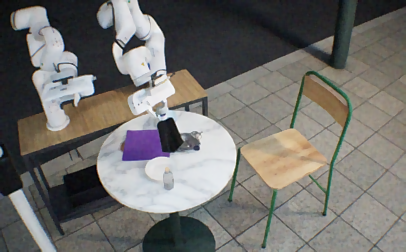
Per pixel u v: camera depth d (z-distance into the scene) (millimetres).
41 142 1686
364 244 1960
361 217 2114
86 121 1804
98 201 2089
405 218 2075
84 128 1761
